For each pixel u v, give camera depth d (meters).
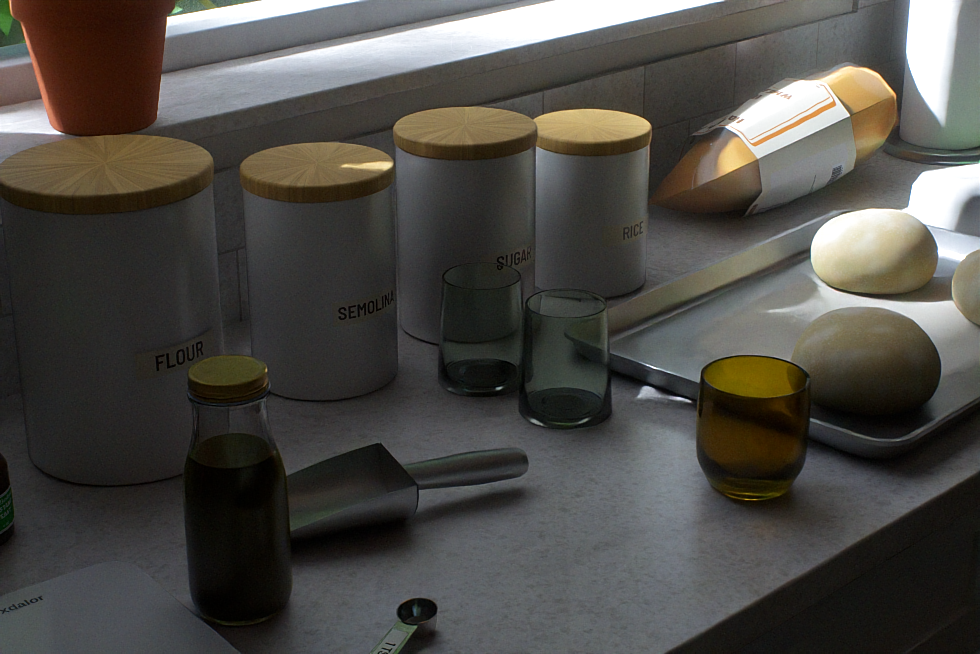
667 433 1.349
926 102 2.004
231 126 1.473
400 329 1.546
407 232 1.494
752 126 1.800
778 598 1.136
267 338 1.399
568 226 1.588
